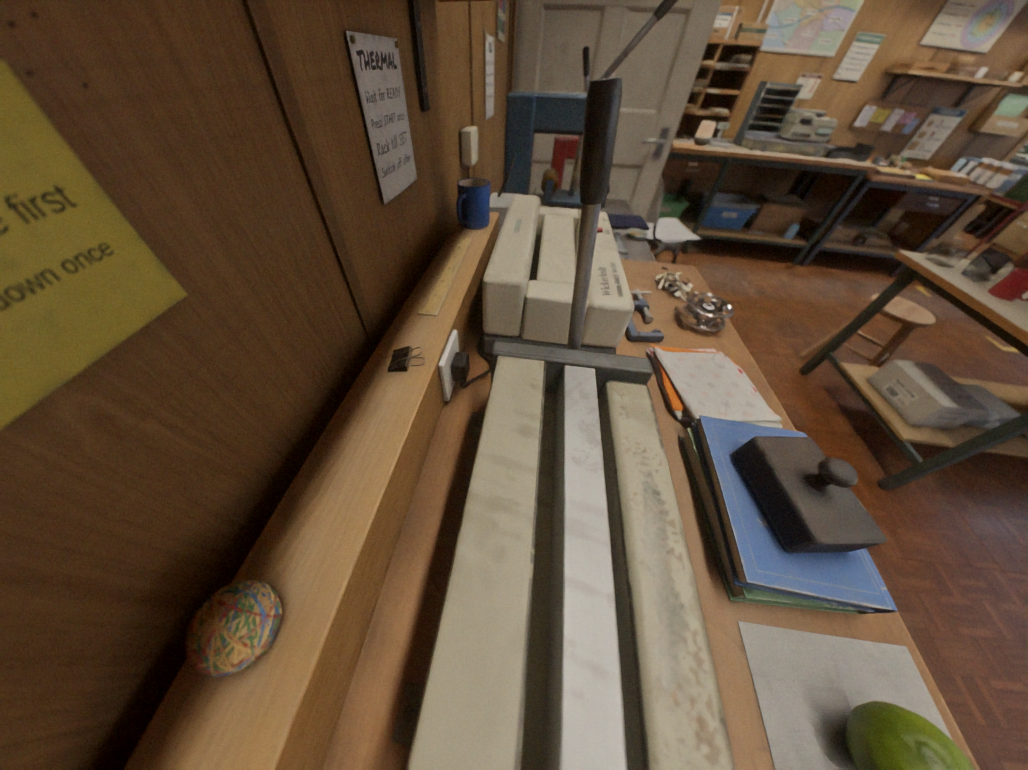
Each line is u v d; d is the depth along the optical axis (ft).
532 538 0.773
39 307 0.433
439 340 1.449
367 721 0.814
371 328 1.489
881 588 0.886
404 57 1.441
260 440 0.927
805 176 8.872
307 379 1.106
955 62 6.351
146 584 0.643
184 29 0.567
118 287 0.529
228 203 0.727
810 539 0.883
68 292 0.463
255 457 0.915
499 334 1.700
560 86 4.743
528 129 2.688
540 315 1.551
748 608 0.992
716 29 6.656
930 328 6.978
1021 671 2.788
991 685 2.734
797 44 7.027
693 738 0.560
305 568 0.798
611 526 0.942
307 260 1.025
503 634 0.639
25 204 0.403
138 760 0.547
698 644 0.662
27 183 0.401
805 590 0.891
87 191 0.468
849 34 6.720
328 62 0.969
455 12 1.997
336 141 1.073
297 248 0.972
